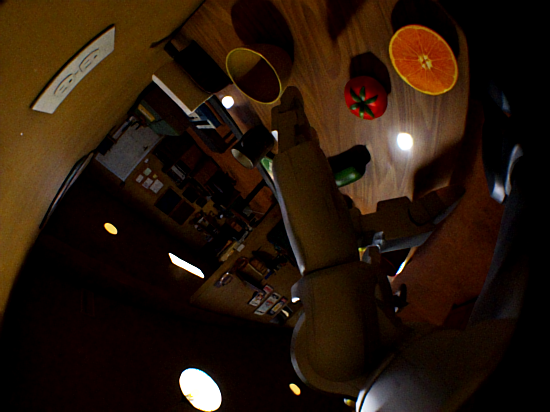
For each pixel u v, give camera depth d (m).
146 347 1.591
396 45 0.060
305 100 0.257
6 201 0.163
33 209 0.423
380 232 0.082
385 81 0.118
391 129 0.166
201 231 6.634
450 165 0.107
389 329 0.054
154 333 1.877
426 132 0.117
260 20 0.156
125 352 1.336
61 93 0.125
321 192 0.088
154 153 4.635
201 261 6.623
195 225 6.470
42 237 1.228
